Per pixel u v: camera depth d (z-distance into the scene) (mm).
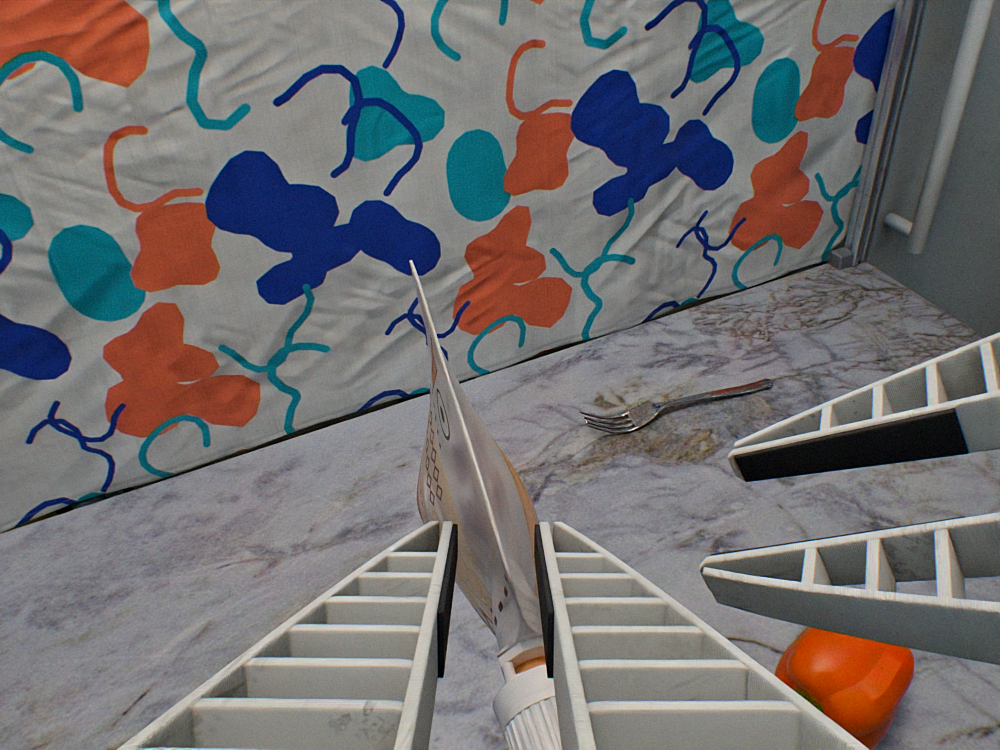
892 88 818
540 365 843
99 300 636
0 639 624
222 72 583
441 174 695
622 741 100
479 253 754
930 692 542
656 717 99
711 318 886
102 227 606
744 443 194
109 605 643
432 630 122
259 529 695
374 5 599
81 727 563
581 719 96
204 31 563
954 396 184
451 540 165
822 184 890
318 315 728
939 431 168
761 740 100
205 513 713
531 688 156
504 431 770
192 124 593
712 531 661
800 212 898
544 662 163
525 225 760
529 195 744
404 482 727
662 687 111
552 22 662
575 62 690
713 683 110
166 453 738
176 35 557
